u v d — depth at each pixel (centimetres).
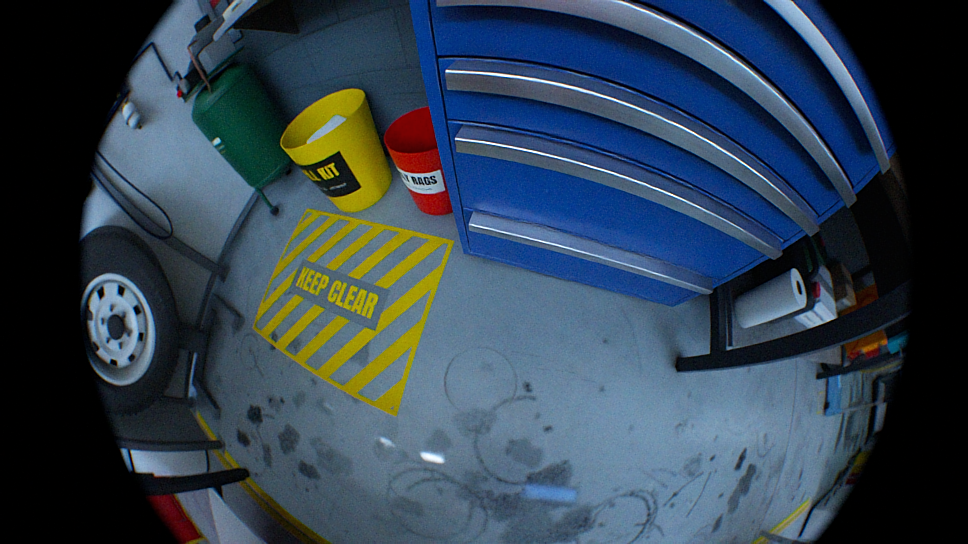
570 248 45.1
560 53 17.5
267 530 30.5
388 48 52.3
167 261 40.1
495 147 27.8
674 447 55.7
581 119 24.0
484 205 45.4
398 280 79.0
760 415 54.0
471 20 15.8
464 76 19.5
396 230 86.6
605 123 23.3
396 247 83.8
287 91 66.1
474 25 16.3
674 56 13.0
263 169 68.4
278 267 80.2
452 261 81.9
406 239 85.1
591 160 26.7
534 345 71.5
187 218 49.4
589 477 54.5
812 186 12.8
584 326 73.7
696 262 40.1
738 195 22.7
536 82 18.6
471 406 64.2
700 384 63.9
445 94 25.1
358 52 52.9
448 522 48.2
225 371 59.7
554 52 17.5
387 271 80.2
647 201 31.9
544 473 55.8
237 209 80.8
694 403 61.3
